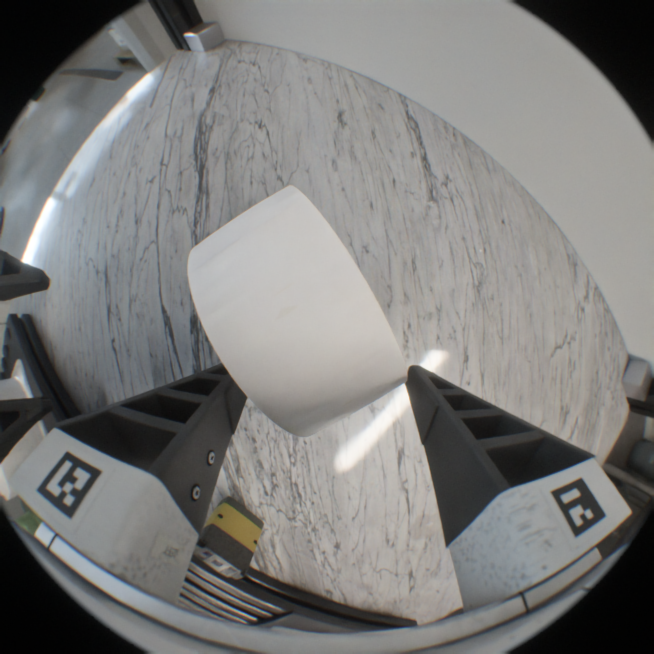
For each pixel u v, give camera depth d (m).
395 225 0.176
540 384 0.174
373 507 0.180
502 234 0.174
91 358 0.185
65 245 0.185
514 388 0.175
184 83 0.179
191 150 0.180
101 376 0.185
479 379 0.176
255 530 0.166
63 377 0.187
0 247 0.955
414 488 0.178
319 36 0.141
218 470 0.066
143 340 0.183
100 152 0.183
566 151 0.103
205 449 0.058
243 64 0.177
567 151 0.102
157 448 0.054
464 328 0.176
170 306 0.181
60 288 0.186
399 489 0.179
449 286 0.176
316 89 0.176
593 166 0.091
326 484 0.180
